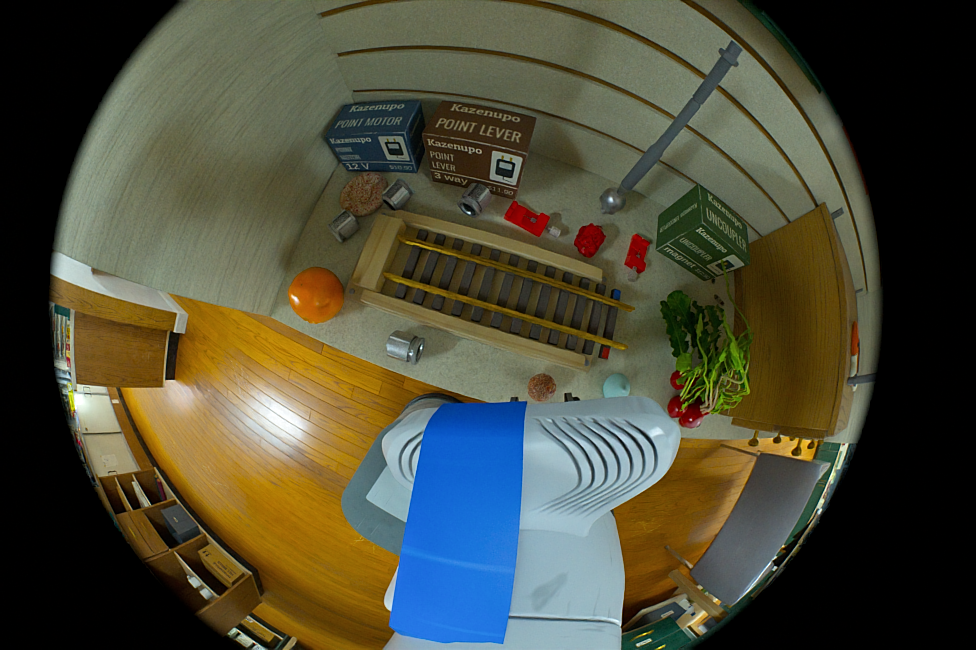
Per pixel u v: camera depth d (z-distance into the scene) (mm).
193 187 130
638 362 284
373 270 277
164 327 727
